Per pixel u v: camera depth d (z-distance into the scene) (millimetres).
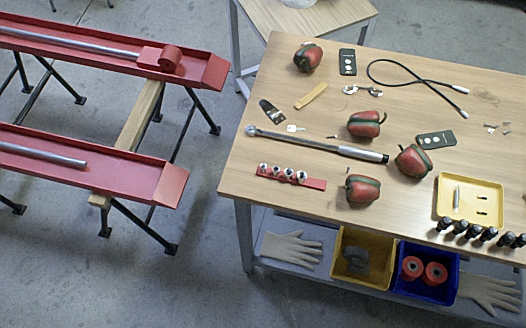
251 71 2353
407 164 1146
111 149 1607
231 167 1212
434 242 1102
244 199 1177
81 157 1637
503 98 1311
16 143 1670
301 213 1158
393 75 1358
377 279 1749
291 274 1802
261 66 1383
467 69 1365
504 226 1119
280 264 1787
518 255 1083
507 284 1722
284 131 1266
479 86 1333
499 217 1121
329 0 1757
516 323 1666
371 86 1330
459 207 1142
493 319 1674
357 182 1104
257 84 1349
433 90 1328
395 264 1705
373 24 1768
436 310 1707
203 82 1751
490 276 1752
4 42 1864
